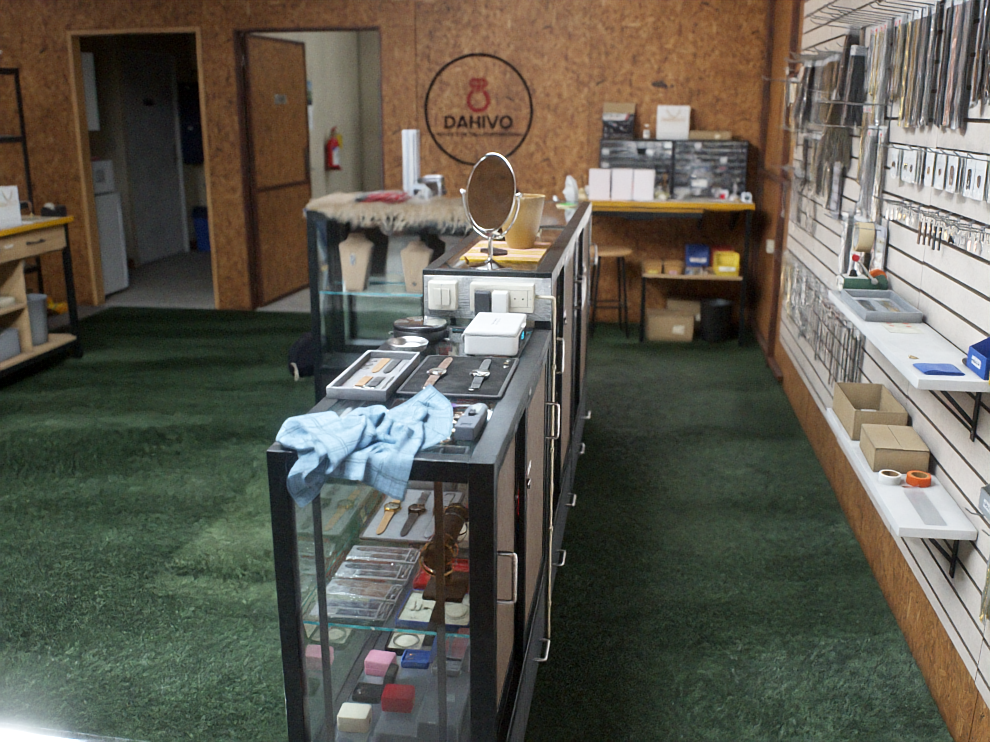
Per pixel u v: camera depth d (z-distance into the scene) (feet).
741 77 20.682
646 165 21.454
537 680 8.417
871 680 8.418
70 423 15.261
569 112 21.430
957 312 7.616
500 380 6.597
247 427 15.120
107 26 22.450
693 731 7.744
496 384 6.501
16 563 10.546
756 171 21.171
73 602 9.663
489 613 5.380
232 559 10.697
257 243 23.725
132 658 8.738
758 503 12.218
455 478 5.185
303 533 11.386
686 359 19.290
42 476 13.067
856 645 8.982
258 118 23.293
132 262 30.018
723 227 21.610
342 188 31.000
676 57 20.772
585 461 13.742
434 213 14.270
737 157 20.663
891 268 9.690
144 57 30.227
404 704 6.180
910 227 9.184
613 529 11.522
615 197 20.046
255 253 23.810
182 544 11.069
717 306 20.342
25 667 8.537
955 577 7.377
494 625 5.403
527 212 9.207
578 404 13.528
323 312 17.425
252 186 23.350
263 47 23.286
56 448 14.169
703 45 20.621
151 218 31.229
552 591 9.826
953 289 7.734
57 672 8.470
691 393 17.021
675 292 22.172
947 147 7.998
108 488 12.664
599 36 20.892
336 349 16.295
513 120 21.661
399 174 22.385
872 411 8.743
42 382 17.539
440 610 5.485
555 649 8.950
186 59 32.778
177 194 32.940
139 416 15.646
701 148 20.751
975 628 6.885
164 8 22.135
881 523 10.138
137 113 29.996
